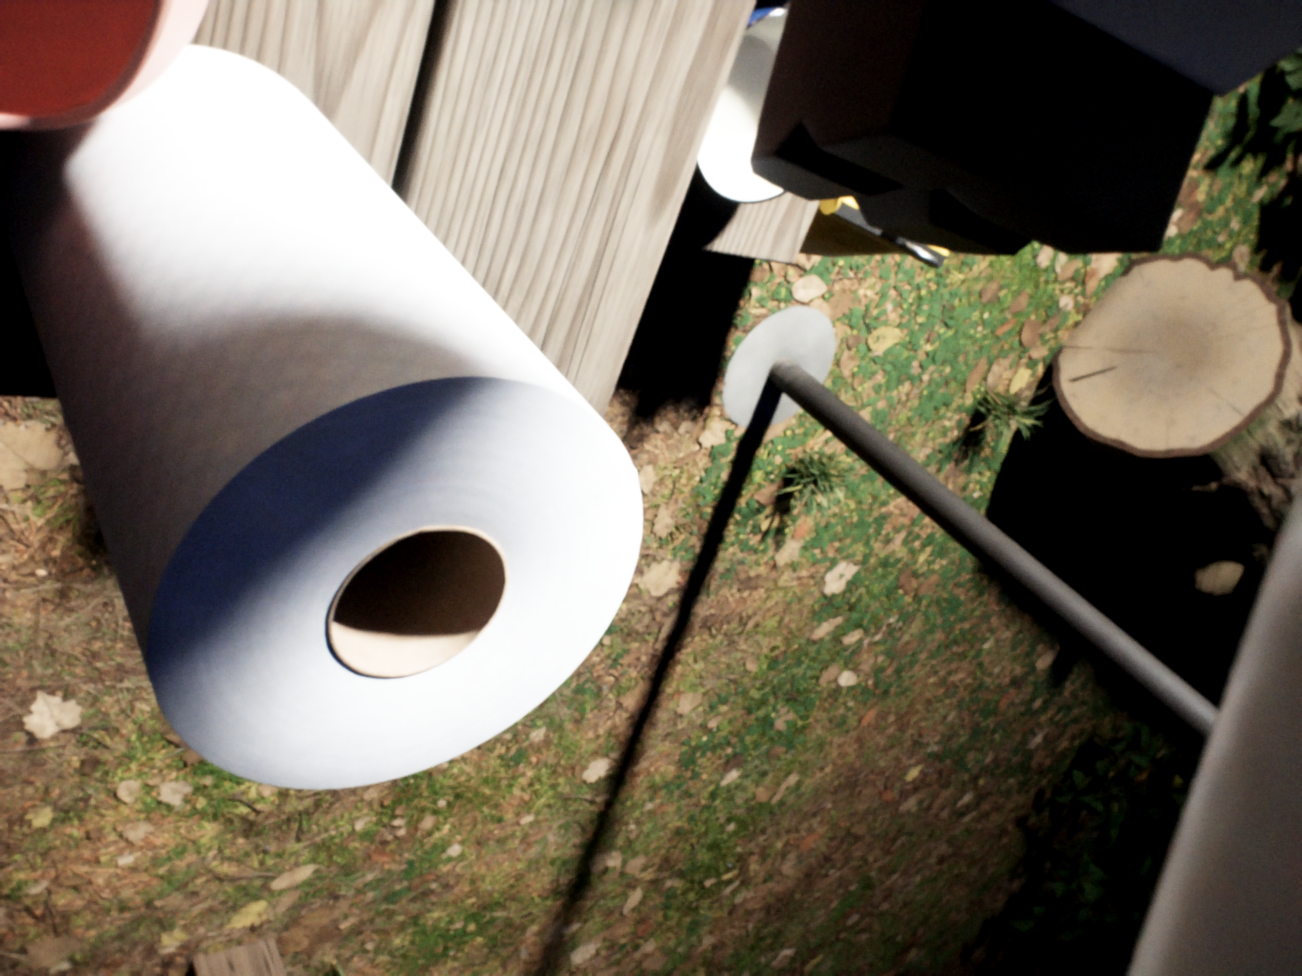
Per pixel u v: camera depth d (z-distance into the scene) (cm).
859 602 231.9
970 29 5.0
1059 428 232.4
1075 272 203.1
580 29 45.2
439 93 43.7
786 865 291.3
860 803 292.8
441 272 28.6
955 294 188.7
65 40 34.2
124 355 26.6
